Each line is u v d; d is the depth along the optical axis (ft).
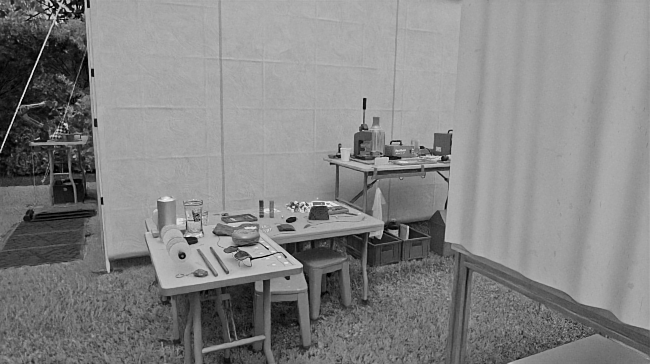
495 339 7.063
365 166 9.327
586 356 4.351
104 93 8.743
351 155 10.792
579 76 2.994
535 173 3.362
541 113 3.281
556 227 3.225
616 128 2.753
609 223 2.847
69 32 20.945
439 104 12.639
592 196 2.906
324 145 11.197
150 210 9.551
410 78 12.023
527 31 3.356
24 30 21.238
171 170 9.598
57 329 7.074
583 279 2.987
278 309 7.931
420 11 11.793
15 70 21.330
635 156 2.689
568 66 3.050
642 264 2.634
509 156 3.613
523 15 3.383
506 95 3.596
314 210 7.877
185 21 9.194
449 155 10.221
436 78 12.429
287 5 10.121
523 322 7.501
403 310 7.856
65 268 9.605
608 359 4.296
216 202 10.184
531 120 3.386
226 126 9.981
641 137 2.641
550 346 6.758
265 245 5.270
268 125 10.426
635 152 2.688
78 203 14.473
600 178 2.849
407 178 12.574
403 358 6.502
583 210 3.009
